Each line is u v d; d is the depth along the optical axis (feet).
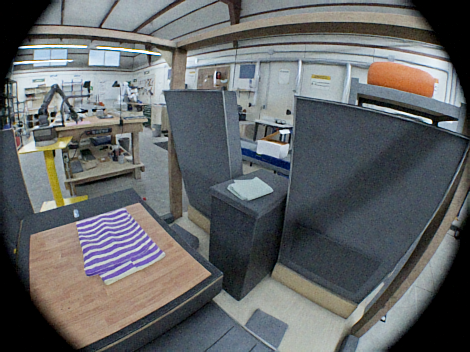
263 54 11.530
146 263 1.717
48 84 17.769
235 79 13.535
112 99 26.062
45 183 6.622
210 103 2.470
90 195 6.570
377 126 1.231
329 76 9.098
